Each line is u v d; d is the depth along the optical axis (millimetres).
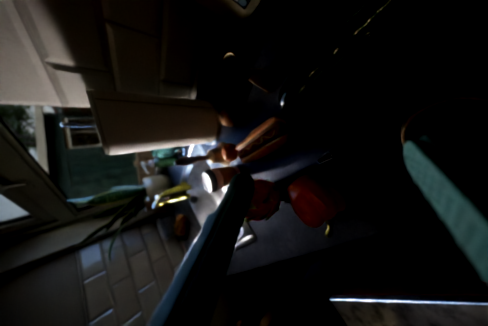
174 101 382
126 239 1032
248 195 100
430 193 51
